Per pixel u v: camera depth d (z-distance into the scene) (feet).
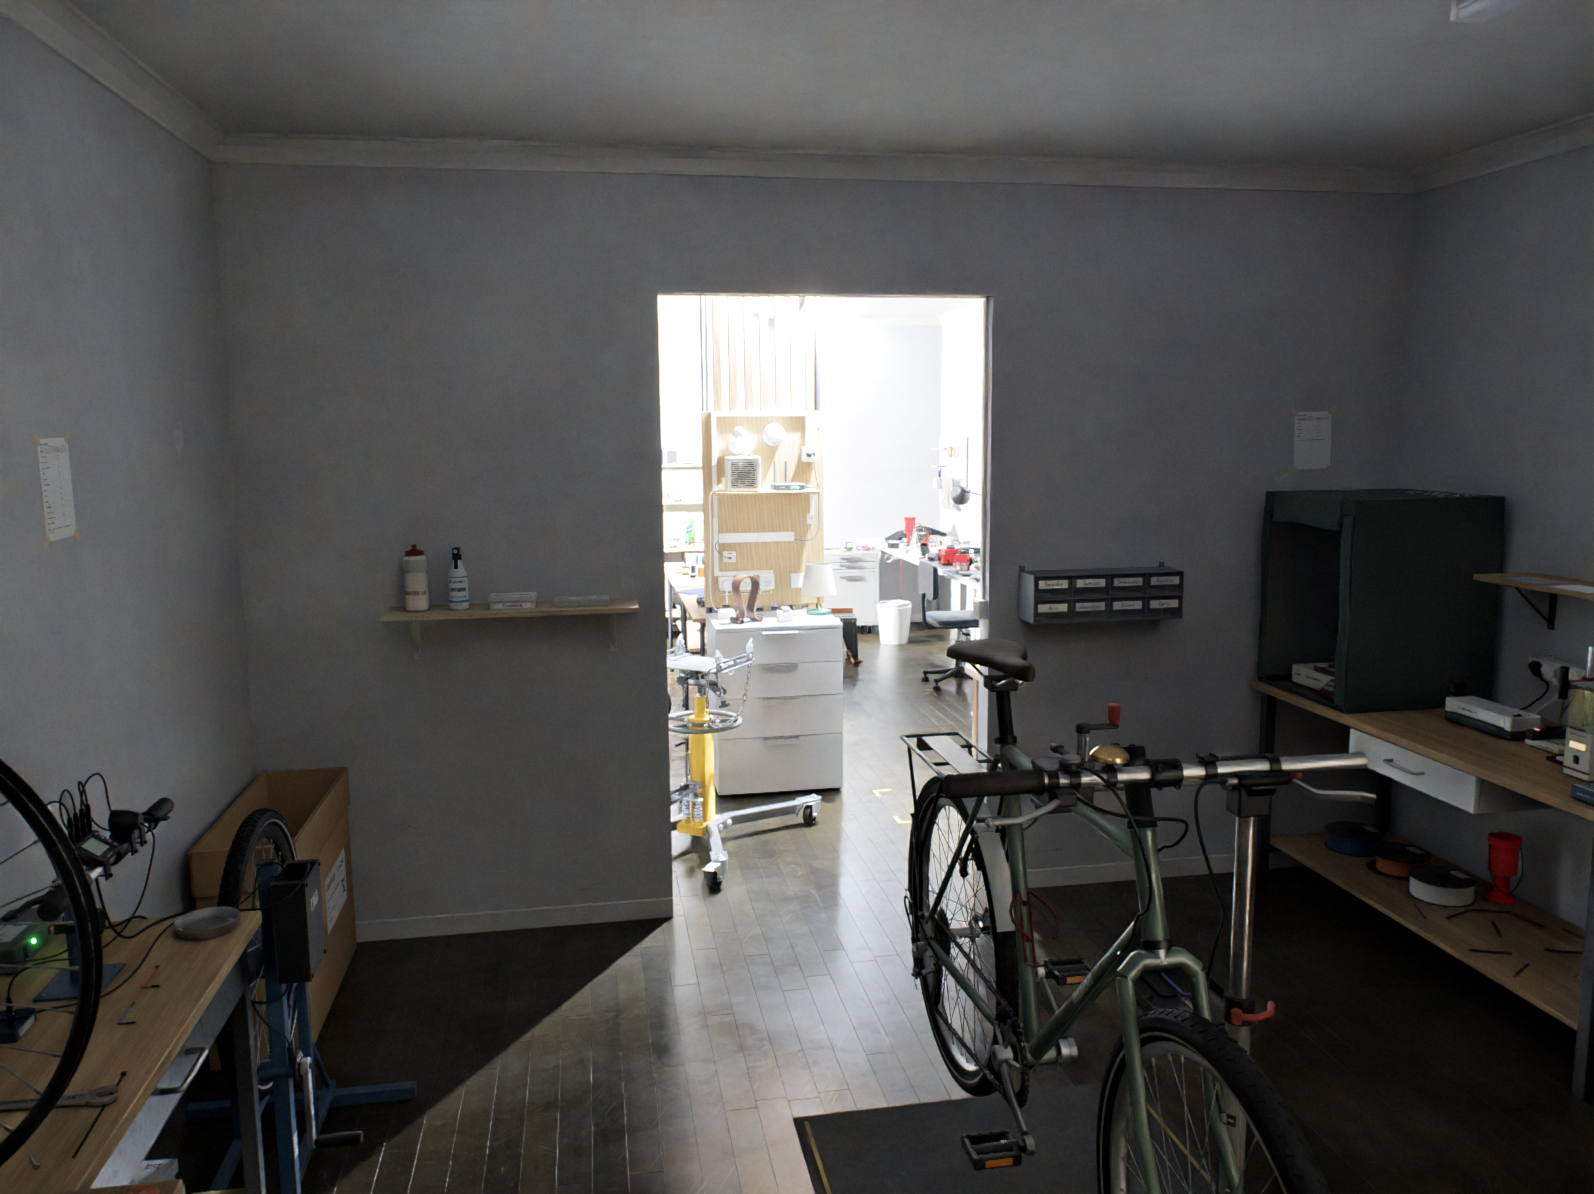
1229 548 14.528
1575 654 12.214
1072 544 14.166
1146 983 7.854
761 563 19.370
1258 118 11.631
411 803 13.215
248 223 12.142
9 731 7.483
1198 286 14.009
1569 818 12.360
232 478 12.401
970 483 31.201
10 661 7.527
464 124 11.574
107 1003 6.385
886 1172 9.101
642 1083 10.386
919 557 28.763
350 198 12.278
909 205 13.290
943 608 33.954
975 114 11.378
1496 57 9.727
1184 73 10.094
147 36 8.891
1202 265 13.983
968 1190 8.879
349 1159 9.348
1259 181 13.899
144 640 9.801
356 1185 9.026
